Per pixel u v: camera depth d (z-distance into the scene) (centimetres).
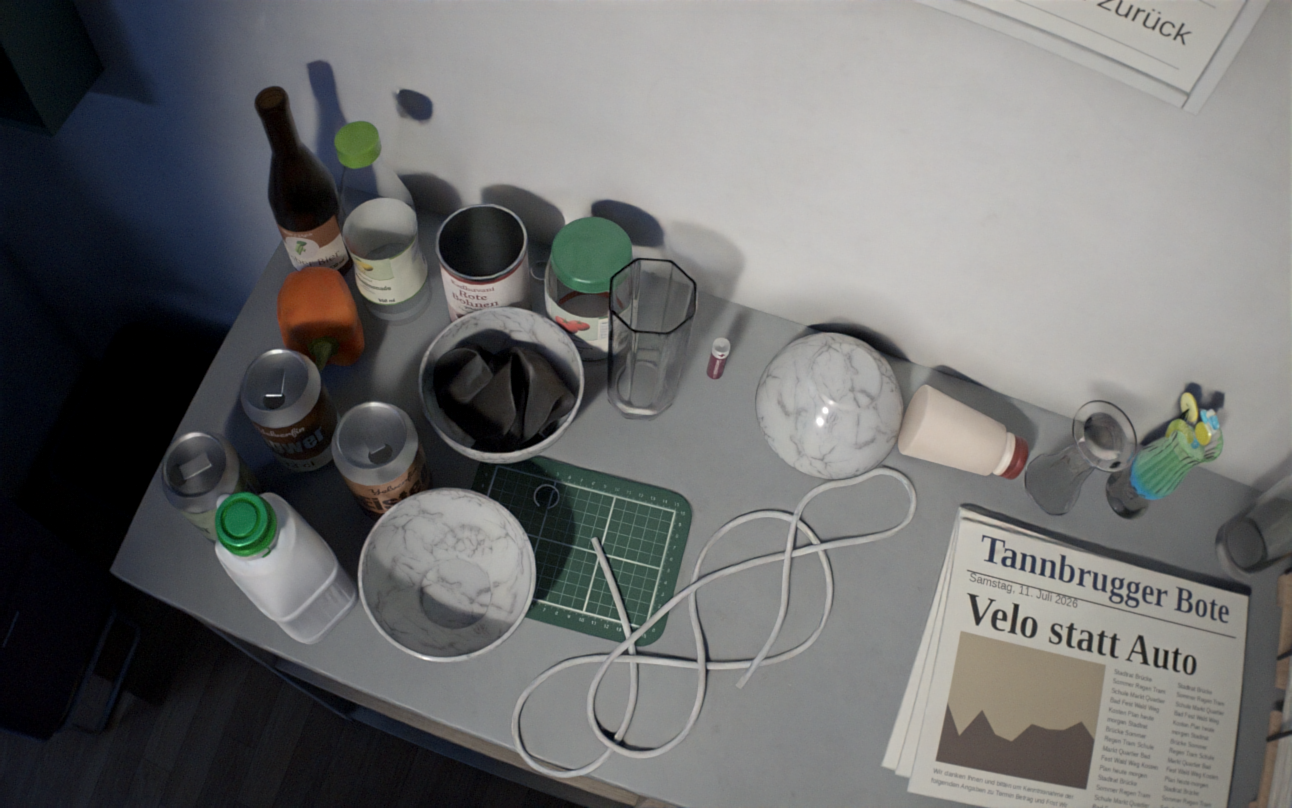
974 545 79.3
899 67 59.8
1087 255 67.9
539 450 77.2
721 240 83.0
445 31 70.9
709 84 67.4
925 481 83.6
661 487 82.5
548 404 78.0
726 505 82.0
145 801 149.1
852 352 81.2
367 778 154.3
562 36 67.8
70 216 123.5
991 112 60.0
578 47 68.3
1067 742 72.1
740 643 77.1
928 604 78.9
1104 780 70.6
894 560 80.4
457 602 77.0
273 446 76.4
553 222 89.0
